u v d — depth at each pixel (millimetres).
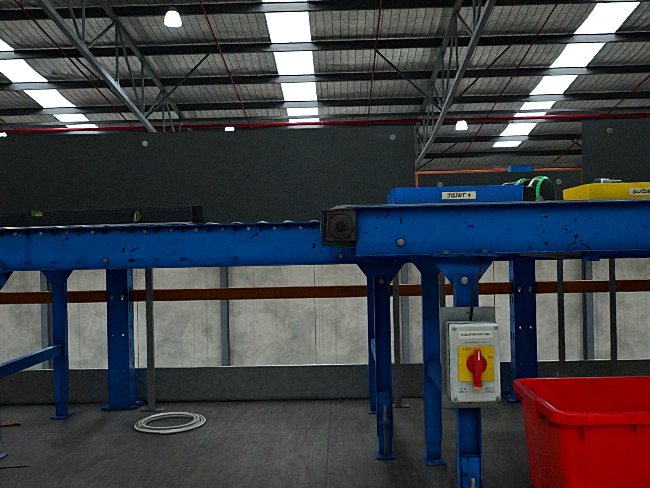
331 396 2829
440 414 1988
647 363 2799
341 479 1856
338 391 2829
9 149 2684
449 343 1362
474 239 1443
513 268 2698
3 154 2684
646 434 1469
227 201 2665
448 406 1415
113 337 2735
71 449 2192
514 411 2557
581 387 1828
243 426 2427
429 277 1989
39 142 2682
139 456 2102
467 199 1490
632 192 1490
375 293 2086
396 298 2656
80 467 2007
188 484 1843
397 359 2655
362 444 2177
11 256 2115
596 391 1826
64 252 2112
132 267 2107
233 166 2665
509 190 1487
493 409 2595
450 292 2722
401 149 2653
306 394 2832
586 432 1471
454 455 2044
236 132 2665
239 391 2838
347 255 2091
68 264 2111
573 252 1492
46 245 2113
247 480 1864
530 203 1416
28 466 2023
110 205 2678
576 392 1827
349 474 1895
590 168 2634
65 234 2113
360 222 1449
